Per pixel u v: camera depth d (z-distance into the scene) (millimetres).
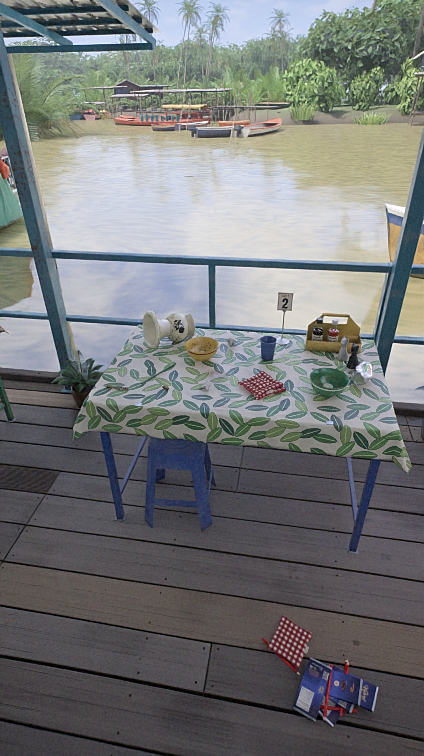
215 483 2368
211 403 1728
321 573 1919
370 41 37322
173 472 2441
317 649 1661
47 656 1654
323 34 39157
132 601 1826
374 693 1504
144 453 2574
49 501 2279
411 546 2025
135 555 2007
